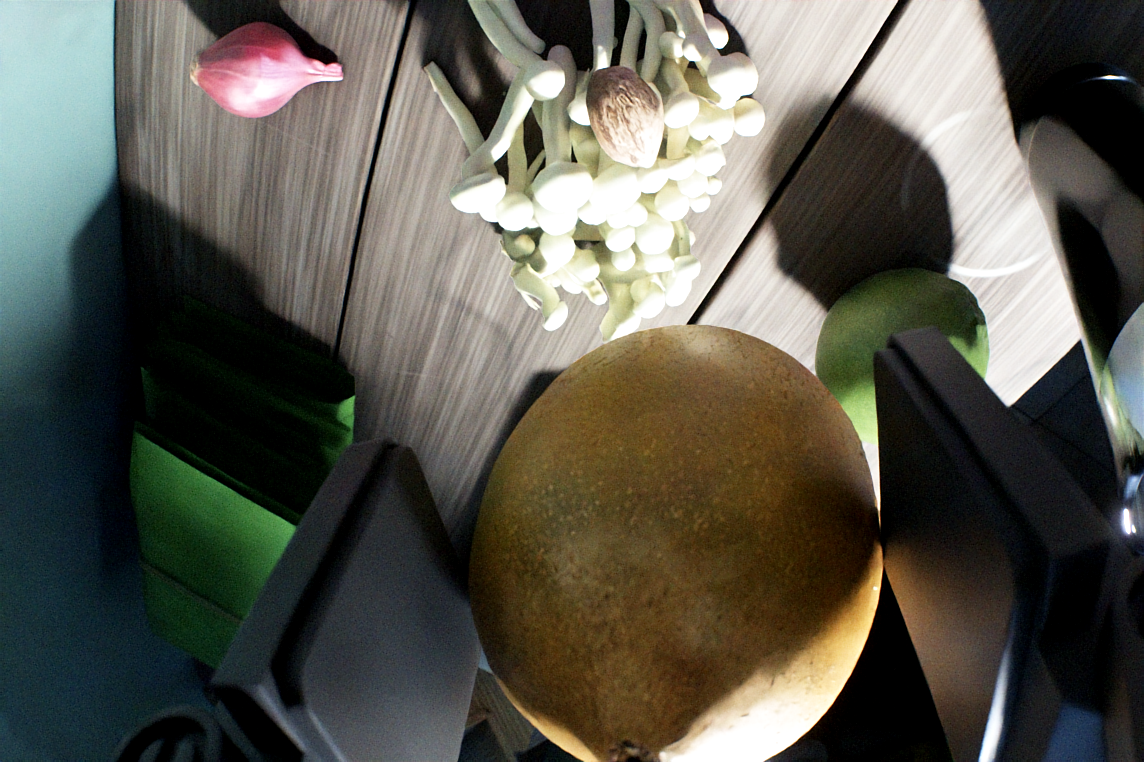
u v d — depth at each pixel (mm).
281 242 338
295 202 318
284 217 326
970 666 52
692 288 297
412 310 348
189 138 306
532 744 795
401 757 63
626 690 63
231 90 239
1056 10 177
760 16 214
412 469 83
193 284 378
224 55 234
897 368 68
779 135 241
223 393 361
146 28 267
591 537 70
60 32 238
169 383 344
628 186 218
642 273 254
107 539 501
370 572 67
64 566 433
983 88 205
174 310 399
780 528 69
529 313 330
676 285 247
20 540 360
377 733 60
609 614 66
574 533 71
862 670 2135
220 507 334
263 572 368
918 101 216
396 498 77
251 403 364
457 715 79
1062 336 258
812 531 71
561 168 210
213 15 257
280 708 50
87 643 509
